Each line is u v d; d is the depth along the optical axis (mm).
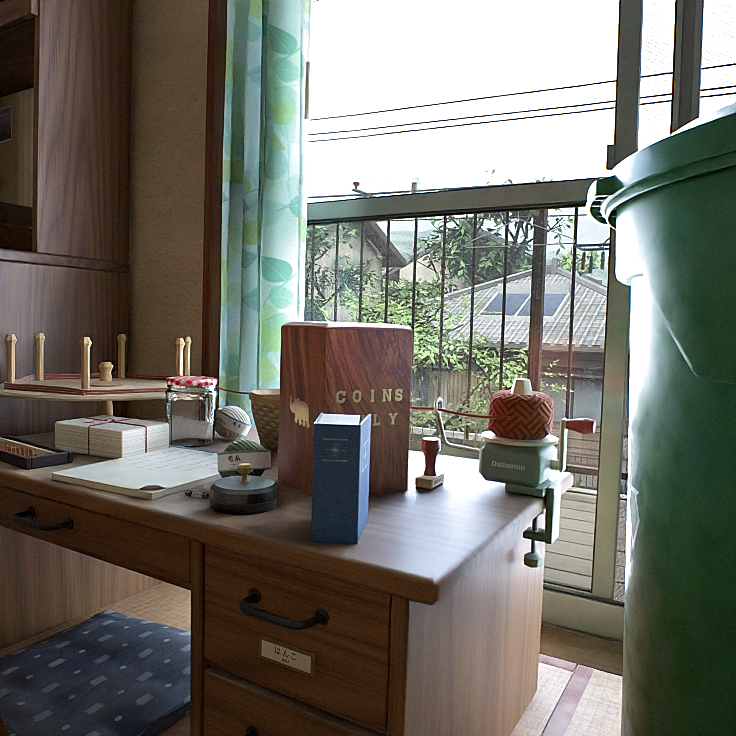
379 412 786
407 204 1321
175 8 1508
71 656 956
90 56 1446
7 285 1314
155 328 1579
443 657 636
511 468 803
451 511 726
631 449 623
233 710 673
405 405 807
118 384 1218
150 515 696
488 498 787
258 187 1420
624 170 552
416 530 653
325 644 608
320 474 602
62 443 988
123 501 727
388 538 626
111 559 780
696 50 1036
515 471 800
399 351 797
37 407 1387
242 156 1443
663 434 541
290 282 1397
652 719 558
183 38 1497
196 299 1503
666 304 509
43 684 883
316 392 758
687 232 483
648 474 569
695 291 477
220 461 794
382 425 790
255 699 657
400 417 804
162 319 1565
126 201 1557
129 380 1344
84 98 1440
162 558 721
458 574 562
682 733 516
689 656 508
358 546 600
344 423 614
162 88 1539
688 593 509
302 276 1362
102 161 1492
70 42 1401
